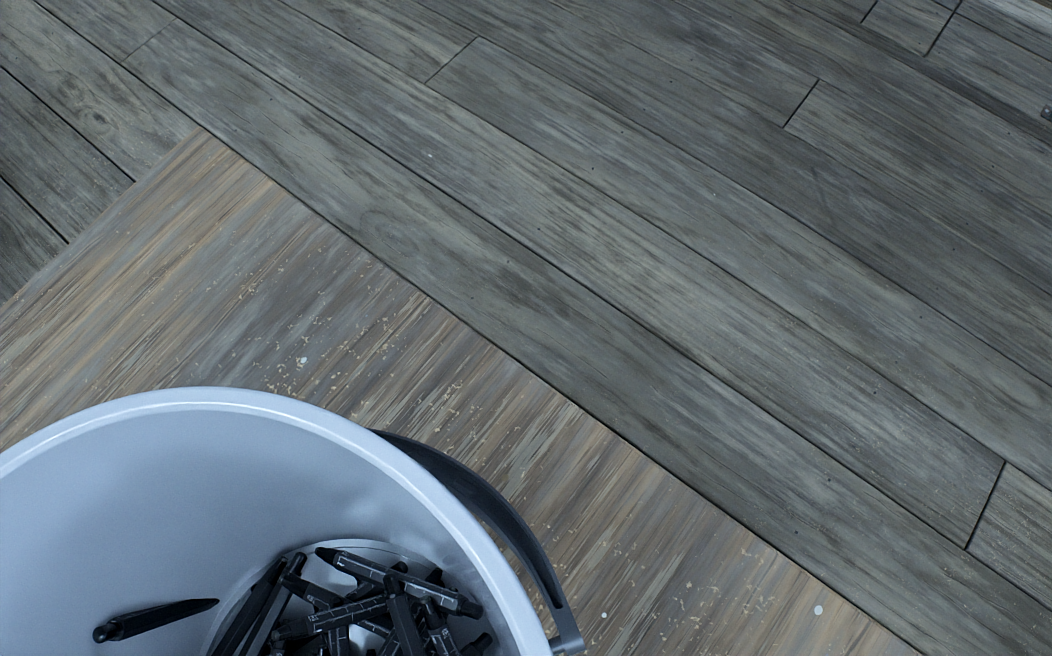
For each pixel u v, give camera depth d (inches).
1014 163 62.37
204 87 67.17
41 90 67.86
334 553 16.14
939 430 51.66
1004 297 56.41
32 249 59.58
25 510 10.01
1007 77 67.05
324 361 20.18
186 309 20.93
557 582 9.13
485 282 57.40
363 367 20.09
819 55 67.95
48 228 60.51
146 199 22.71
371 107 65.38
